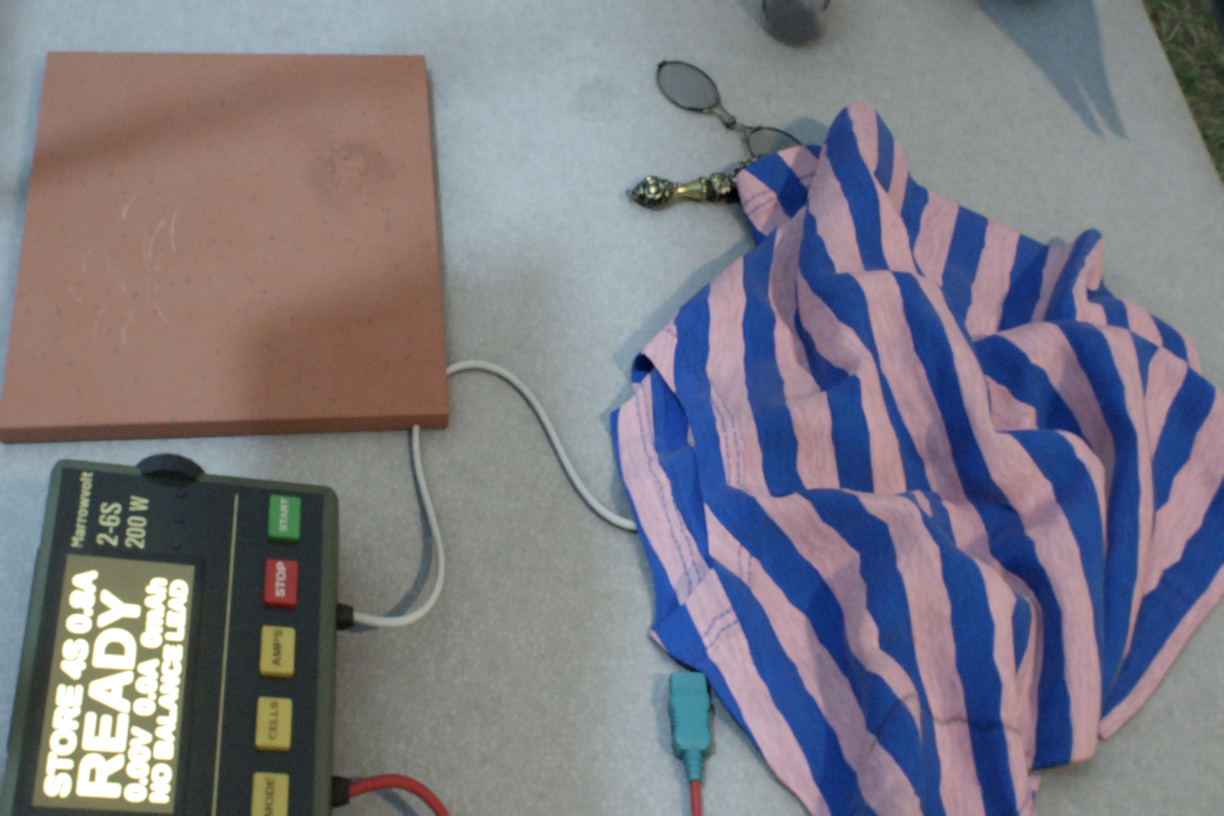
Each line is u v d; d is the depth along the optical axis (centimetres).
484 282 74.9
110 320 69.4
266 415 67.6
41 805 52.4
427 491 67.3
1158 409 72.1
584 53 85.2
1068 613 63.9
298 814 54.8
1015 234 81.3
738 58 86.7
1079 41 91.5
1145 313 75.5
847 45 88.5
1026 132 86.3
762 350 72.6
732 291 73.1
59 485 59.7
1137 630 68.1
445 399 69.4
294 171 76.0
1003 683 62.2
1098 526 65.8
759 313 73.1
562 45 85.3
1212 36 224.0
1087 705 63.0
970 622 63.0
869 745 61.0
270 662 57.5
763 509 66.5
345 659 62.7
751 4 89.5
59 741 53.8
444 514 67.2
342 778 57.5
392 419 68.8
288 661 57.7
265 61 80.1
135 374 68.0
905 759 59.4
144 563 58.5
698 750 61.5
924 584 63.2
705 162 81.6
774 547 66.9
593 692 63.3
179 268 71.6
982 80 88.4
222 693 56.6
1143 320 75.2
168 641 57.0
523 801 60.2
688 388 71.0
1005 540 67.1
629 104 83.4
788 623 65.9
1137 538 66.4
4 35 80.1
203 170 75.3
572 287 75.5
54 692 54.8
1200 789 64.4
